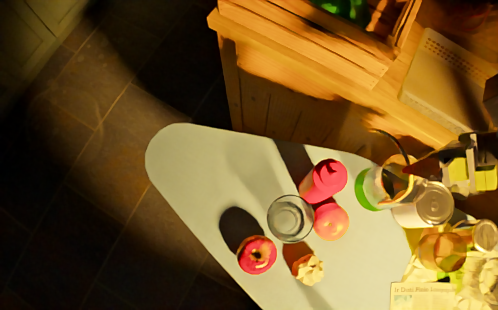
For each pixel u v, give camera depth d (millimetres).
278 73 858
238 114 1323
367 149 1021
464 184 326
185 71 1628
